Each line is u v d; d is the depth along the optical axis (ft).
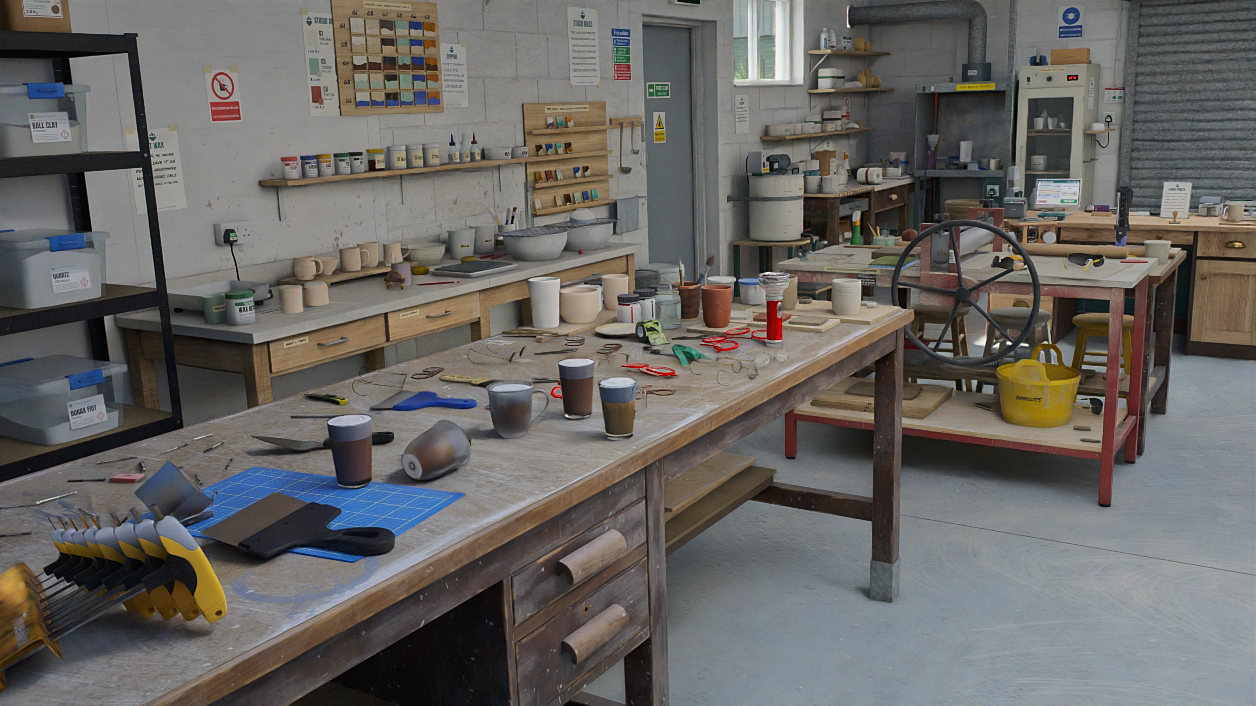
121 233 13.094
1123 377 16.378
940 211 32.415
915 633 10.715
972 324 24.879
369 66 16.066
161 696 4.100
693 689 9.834
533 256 16.510
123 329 13.224
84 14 12.481
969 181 31.809
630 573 6.931
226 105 14.153
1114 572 11.909
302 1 15.028
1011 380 14.556
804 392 9.013
